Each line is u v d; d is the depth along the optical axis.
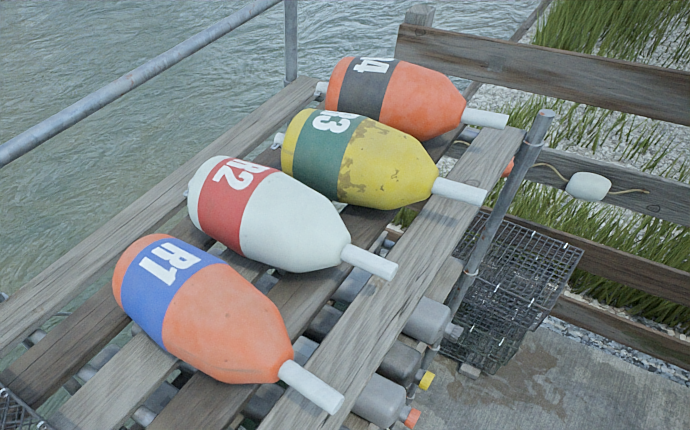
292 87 1.104
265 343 0.499
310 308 0.669
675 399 1.933
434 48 1.615
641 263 1.701
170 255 0.551
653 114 1.373
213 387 0.598
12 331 0.684
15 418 0.593
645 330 1.881
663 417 1.888
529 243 1.924
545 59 1.440
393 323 0.641
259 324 0.501
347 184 0.723
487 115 0.805
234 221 0.640
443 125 0.827
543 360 2.094
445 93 0.798
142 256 0.559
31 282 0.747
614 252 1.734
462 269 1.228
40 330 0.714
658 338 1.870
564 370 2.056
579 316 2.025
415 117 0.819
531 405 1.964
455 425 1.933
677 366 1.907
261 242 0.635
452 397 2.014
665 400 1.934
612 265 1.774
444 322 1.017
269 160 0.916
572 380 2.023
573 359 2.088
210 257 0.560
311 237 0.606
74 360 0.642
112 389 0.607
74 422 0.581
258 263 0.735
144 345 0.649
